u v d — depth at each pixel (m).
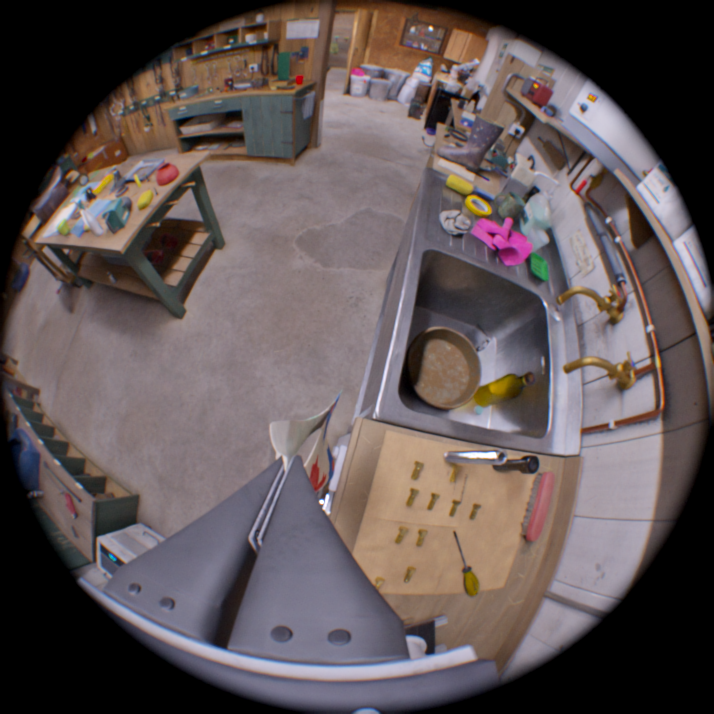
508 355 0.932
